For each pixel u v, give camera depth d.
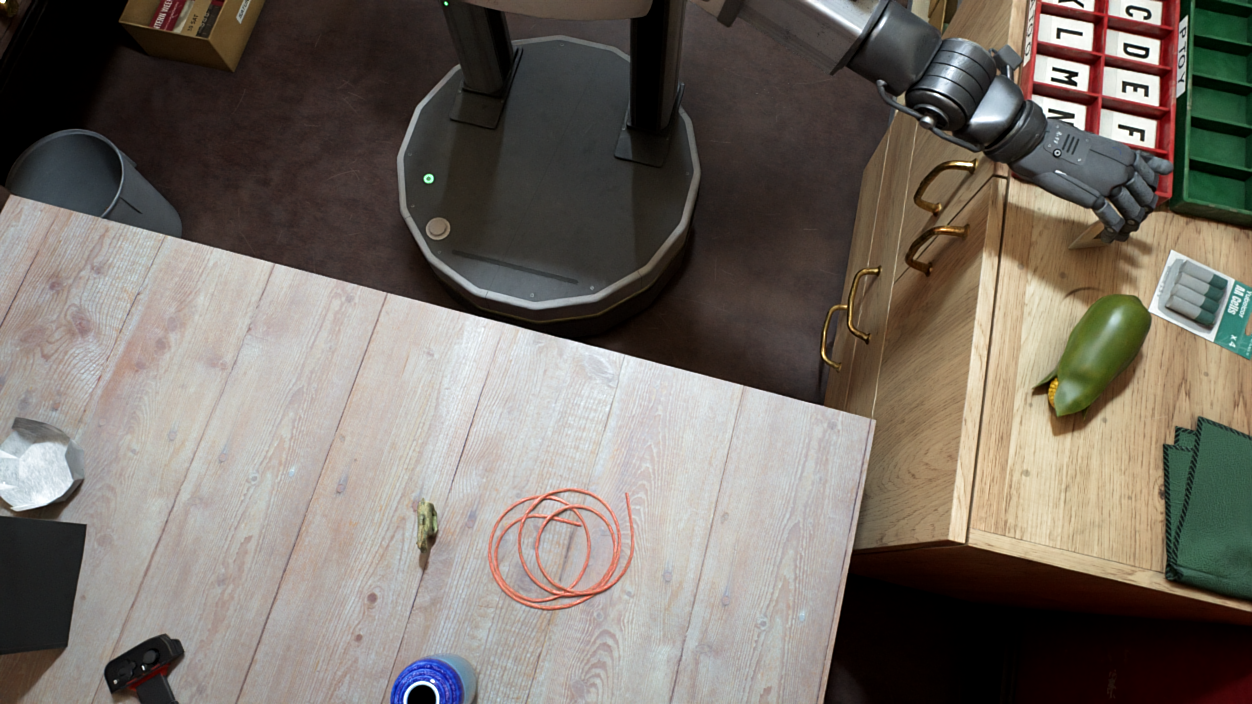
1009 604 1.457
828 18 0.750
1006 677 1.452
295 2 2.048
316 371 1.037
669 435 1.011
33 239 1.092
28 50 1.856
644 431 1.013
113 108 1.966
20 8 1.290
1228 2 0.988
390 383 1.032
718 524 0.980
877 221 1.541
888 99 0.793
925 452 0.968
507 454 1.006
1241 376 0.879
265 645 0.945
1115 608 1.089
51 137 1.647
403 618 0.952
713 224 1.868
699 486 0.993
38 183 1.685
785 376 1.765
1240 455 0.848
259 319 1.058
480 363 1.039
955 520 0.841
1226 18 1.003
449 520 0.984
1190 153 0.950
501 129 1.657
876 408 1.239
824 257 1.843
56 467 1.004
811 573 0.963
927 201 1.215
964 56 0.764
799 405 1.021
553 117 1.664
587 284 1.561
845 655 1.605
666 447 1.007
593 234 1.590
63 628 0.939
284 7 2.044
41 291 1.071
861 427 1.012
